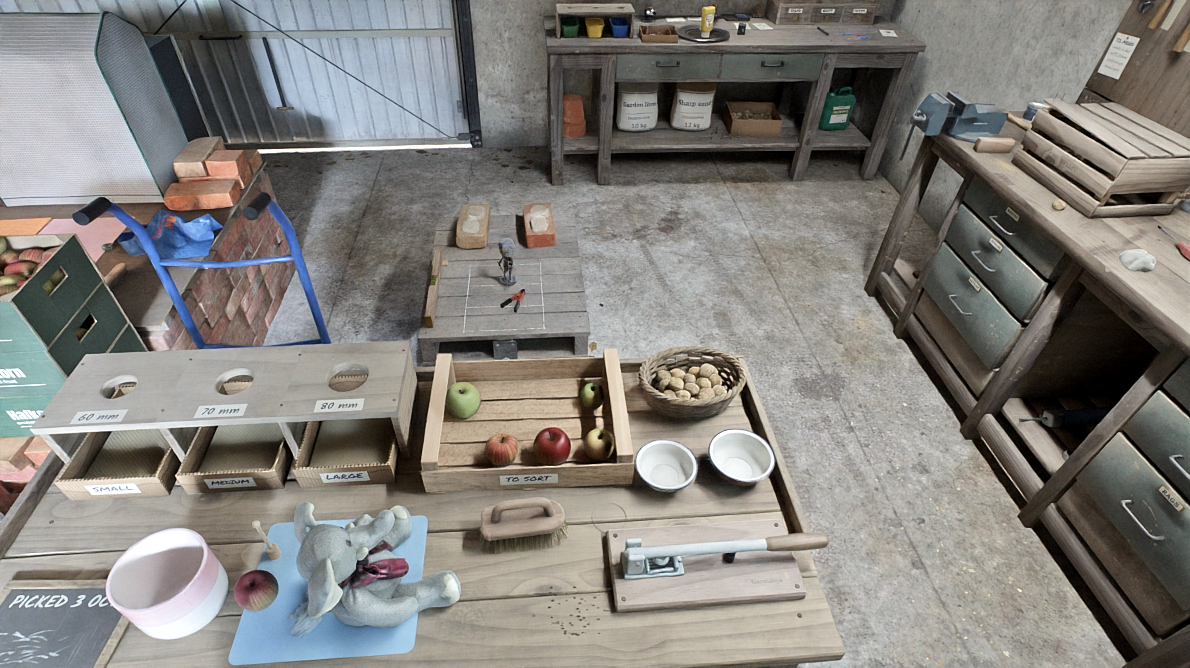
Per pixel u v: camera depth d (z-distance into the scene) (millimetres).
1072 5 2542
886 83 3880
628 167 3985
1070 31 2556
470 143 4168
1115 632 1839
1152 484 1629
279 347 1301
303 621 999
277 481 1203
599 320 2858
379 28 3685
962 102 2216
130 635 1010
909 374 2631
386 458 1258
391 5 3607
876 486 2208
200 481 1185
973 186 2237
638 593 1056
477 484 1203
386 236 3349
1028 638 1821
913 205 2684
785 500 1211
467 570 1103
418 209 3562
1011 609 1884
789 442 2350
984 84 3046
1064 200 1961
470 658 993
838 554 2011
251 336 2597
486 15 3624
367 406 1184
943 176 3383
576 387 1428
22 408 1674
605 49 3252
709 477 1259
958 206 2346
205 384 1219
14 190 2404
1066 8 2571
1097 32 2437
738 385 1328
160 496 1204
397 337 2751
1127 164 1767
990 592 1923
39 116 2226
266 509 1186
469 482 1197
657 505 1209
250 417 1158
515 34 3708
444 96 3988
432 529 1162
